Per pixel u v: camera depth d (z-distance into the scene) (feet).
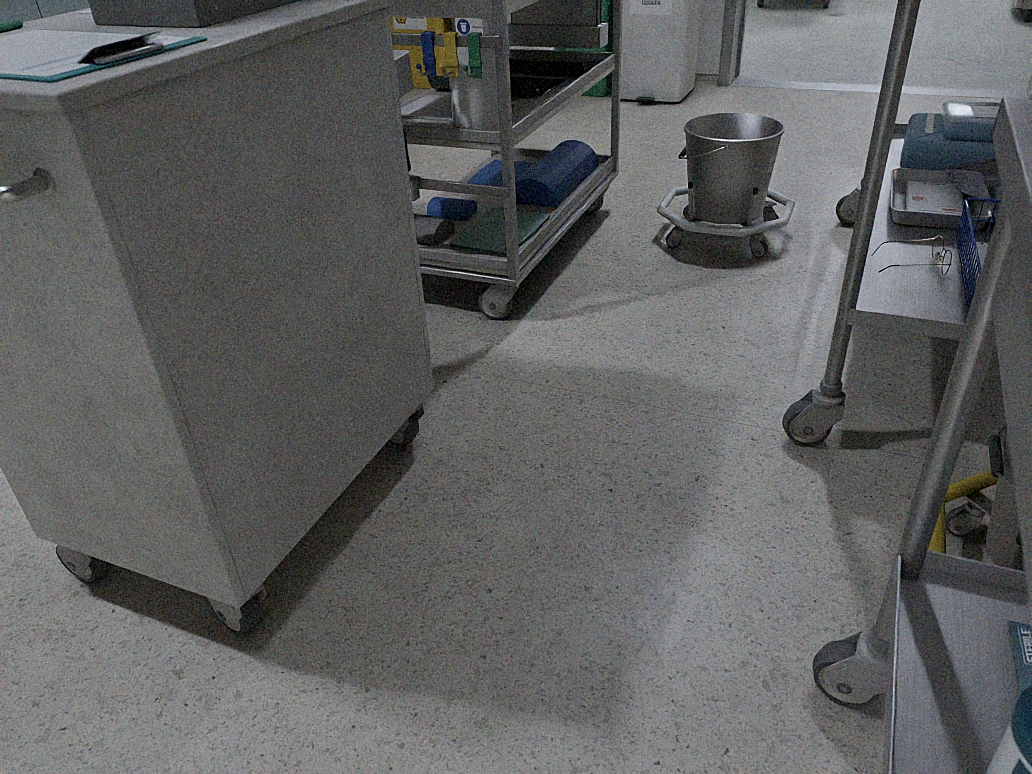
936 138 6.949
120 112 2.861
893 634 3.020
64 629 4.528
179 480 3.599
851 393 6.036
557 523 5.035
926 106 12.140
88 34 3.461
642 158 10.811
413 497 5.311
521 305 7.483
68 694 4.165
